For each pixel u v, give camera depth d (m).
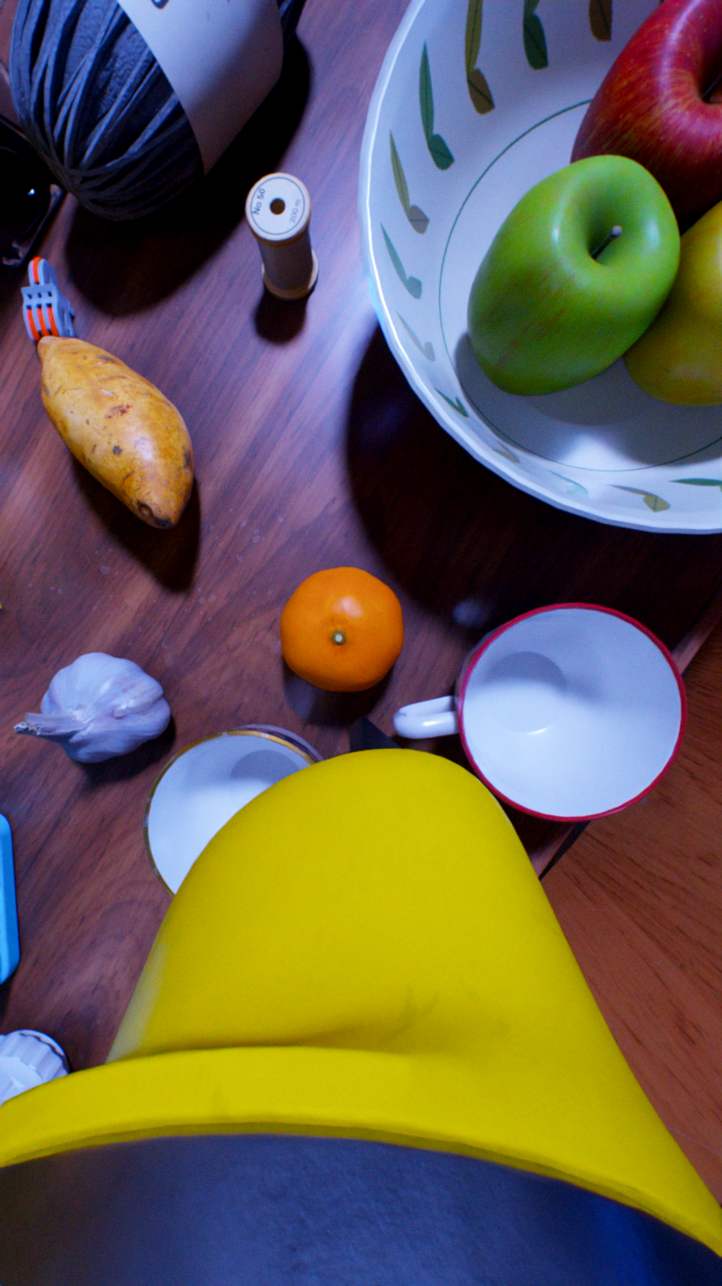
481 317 0.184
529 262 0.160
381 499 0.247
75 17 0.172
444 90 0.176
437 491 0.245
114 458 0.203
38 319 0.242
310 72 0.237
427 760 0.077
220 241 0.246
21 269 0.255
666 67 0.151
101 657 0.234
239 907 0.059
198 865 0.078
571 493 0.167
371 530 0.248
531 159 0.210
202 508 0.255
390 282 0.169
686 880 0.234
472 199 0.209
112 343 0.253
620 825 0.279
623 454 0.215
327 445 0.248
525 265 0.161
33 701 0.269
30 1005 0.280
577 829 0.988
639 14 0.183
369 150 0.160
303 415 0.248
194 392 0.251
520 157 0.209
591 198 0.155
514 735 0.240
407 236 0.185
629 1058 0.210
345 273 0.242
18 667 0.268
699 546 0.236
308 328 0.245
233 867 0.067
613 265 0.160
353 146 0.238
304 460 0.249
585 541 0.240
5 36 0.248
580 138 0.182
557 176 0.157
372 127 0.160
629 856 0.264
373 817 0.063
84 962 0.276
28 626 0.266
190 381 0.251
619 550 0.239
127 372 0.214
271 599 0.255
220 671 0.259
